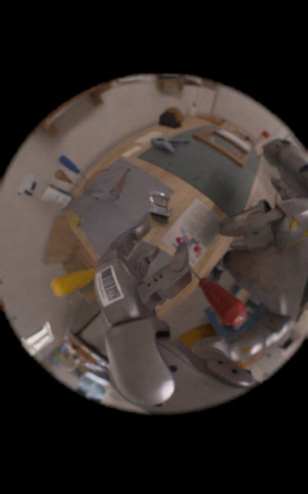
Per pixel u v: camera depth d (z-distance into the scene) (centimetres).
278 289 7.5
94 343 120.7
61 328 72.7
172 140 22.3
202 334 89.5
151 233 25.7
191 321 111.1
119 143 27.6
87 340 122.1
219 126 24.7
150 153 26.0
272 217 5.6
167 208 16.1
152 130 26.9
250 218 8.7
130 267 10.1
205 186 24.8
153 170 26.1
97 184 27.0
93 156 24.9
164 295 8.3
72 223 23.1
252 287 15.3
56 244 35.2
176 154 25.5
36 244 21.3
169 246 25.3
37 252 23.1
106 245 26.2
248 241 11.8
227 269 37.1
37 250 22.8
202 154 25.0
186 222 25.2
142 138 26.8
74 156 17.0
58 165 13.7
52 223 28.1
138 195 26.0
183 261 9.1
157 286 7.6
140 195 26.0
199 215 25.0
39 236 22.1
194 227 25.0
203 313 110.5
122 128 20.6
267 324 6.2
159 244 25.5
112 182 26.7
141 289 7.8
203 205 25.0
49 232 28.3
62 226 34.4
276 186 6.2
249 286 16.6
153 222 25.7
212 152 24.7
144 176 26.1
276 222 5.3
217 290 9.1
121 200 26.3
